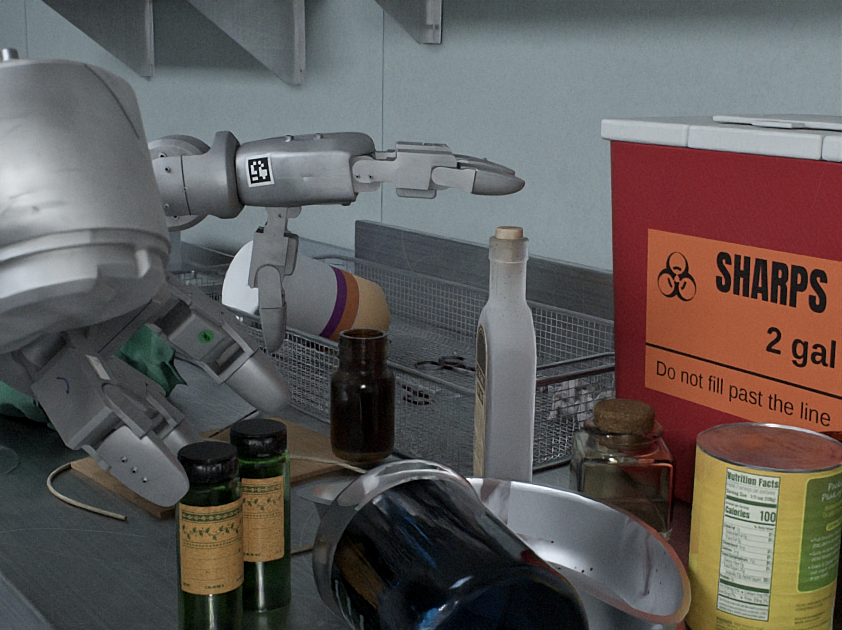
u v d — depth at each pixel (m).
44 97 0.317
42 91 0.318
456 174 0.709
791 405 0.717
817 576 0.593
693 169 0.751
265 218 1.692
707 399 0.771
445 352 1.209
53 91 0.320
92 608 0.641
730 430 0.638
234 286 1.096
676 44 1.070
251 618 0.633
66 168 0.314
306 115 1.575
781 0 0.978
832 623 0.620
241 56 1.693
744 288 0.732
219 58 1.745
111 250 0.324
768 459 0.594
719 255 0.744
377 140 1.451
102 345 0.570
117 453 0.519
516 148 1.255
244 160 0.719
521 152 1.249
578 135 1.180
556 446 0.923
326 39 1.516
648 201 0.787
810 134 0.679
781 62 0.985
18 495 0.801
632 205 0.800
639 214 0.796
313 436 0.923
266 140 0.732
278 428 0.631
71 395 0.515
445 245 1.294
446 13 1.321
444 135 1.348
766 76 0.998
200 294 0.611
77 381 0.515
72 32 2.174
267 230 0.741
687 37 1.059
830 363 0.689
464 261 1.271
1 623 0.687
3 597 0.678
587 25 1.154
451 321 1.301
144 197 0.336
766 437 0.627
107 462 0.521
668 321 0.789
